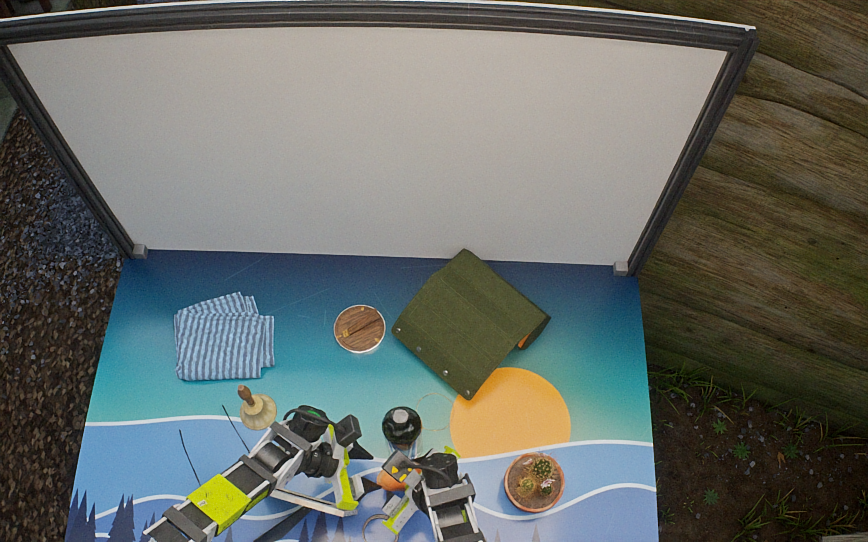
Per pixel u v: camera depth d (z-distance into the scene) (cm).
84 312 246.2
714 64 102.9
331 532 133.9
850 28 104.7
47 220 265.5
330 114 118.4
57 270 254.4
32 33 94.7
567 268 162.3
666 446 227.1
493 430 144.3
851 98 117.0
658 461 224.7
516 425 144.8
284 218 149.2
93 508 133.8
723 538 212.5
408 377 149.4
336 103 115.8
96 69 107.0
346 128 121.7
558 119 117.6
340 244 158.6
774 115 129.6
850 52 108.4
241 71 108.7
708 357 222.2
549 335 154.4
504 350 141.5
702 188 156.1
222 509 98.0
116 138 124.1
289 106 116.6
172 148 127.2
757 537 212.4
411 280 160.1
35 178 275.2
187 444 141.2
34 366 235.5
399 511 121.2
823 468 222.9
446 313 146.1
